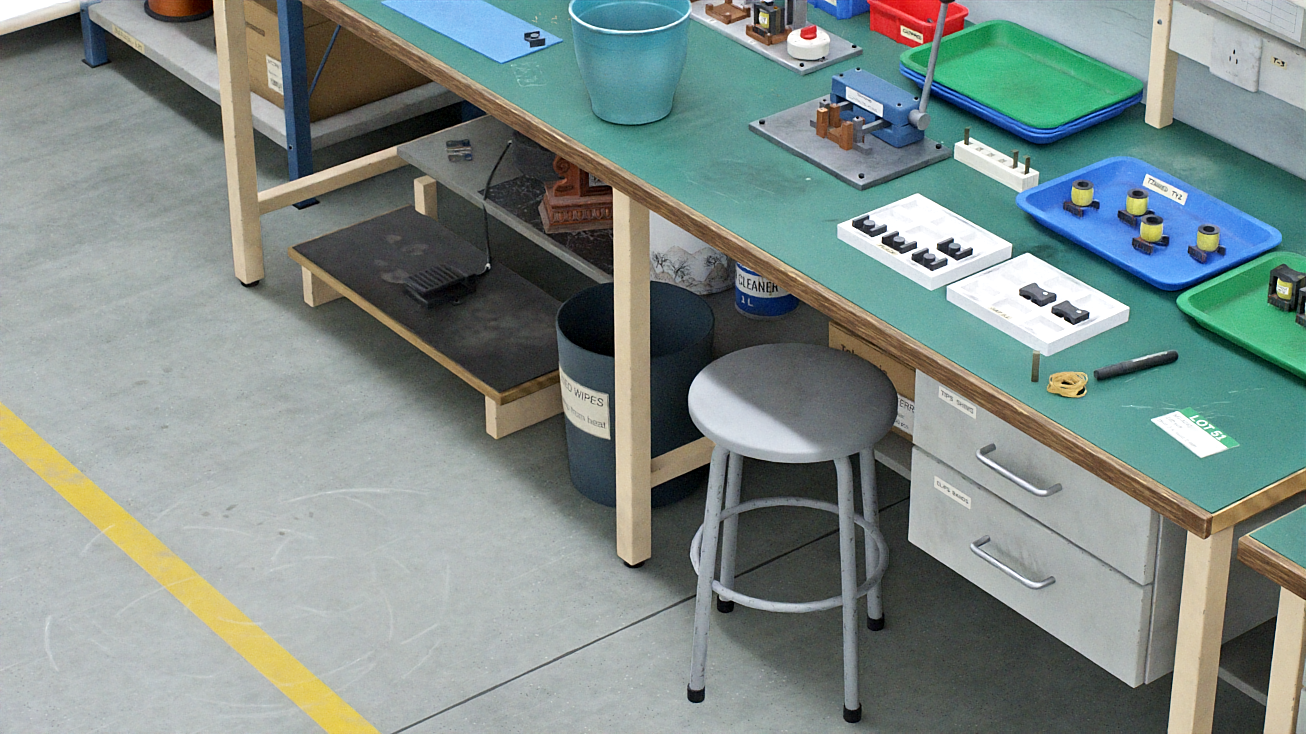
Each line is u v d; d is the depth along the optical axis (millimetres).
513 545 4976
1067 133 4546
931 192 4409
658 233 5254
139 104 6383
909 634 4753
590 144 4554
